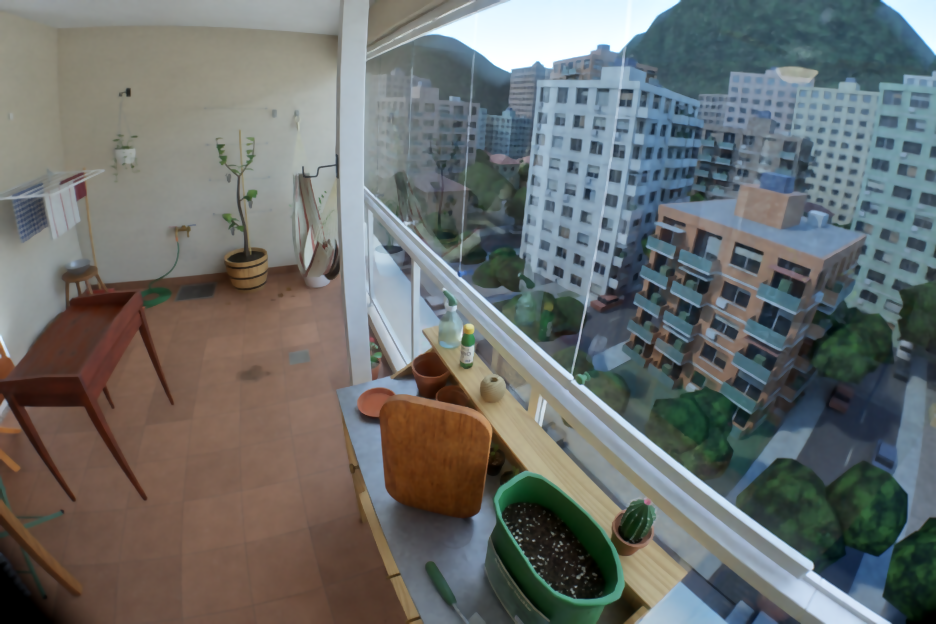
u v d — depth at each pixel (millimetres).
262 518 1263
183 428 1621
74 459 1156
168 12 2143
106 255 2667
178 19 2379
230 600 865
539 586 443
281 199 3500
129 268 2813
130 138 2605
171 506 1165
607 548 495
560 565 506
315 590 1008
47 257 1972
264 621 830
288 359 2400
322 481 1532
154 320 2498
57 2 1448
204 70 2824
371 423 1052
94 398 1003
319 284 3457
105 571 745
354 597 1015
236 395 1971
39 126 1905
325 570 1102
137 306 1526
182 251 3076
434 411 689
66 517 863
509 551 517
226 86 2966
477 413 692
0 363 1044
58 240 2157
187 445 1523
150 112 2654
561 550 535
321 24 2870
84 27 2137
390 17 1931
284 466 1569
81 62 2202
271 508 1324
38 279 1817
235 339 2504
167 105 2723
